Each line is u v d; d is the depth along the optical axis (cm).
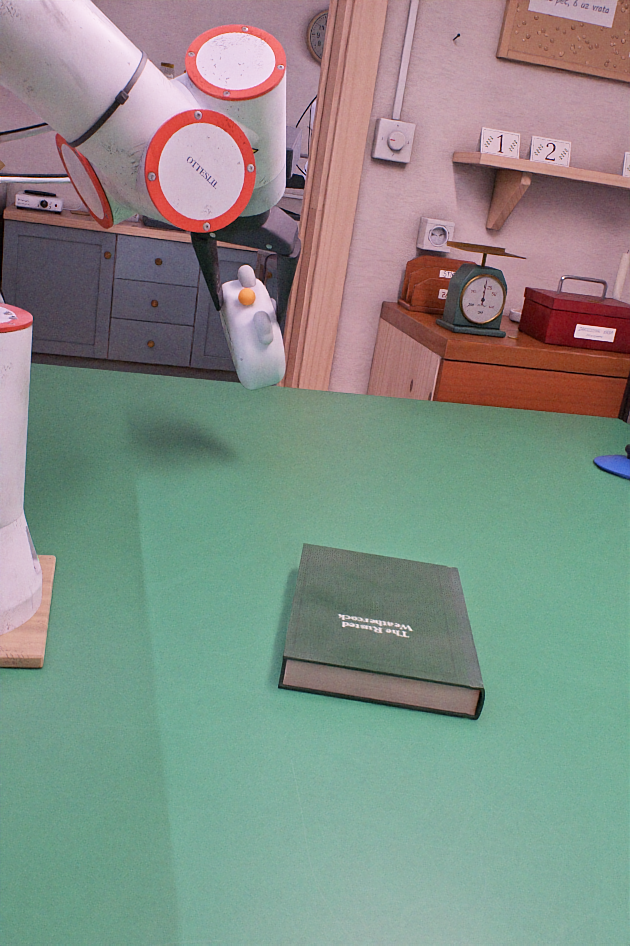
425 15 190.4
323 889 47.0
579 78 201.7
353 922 45.2
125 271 432.7
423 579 79.1
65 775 52.3
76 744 55.1
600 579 92.0
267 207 82.7
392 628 69.7
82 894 44.4
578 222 212.9
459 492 111.8
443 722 63.2
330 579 76.4
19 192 434.4
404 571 80.2
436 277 201.4
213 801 52.1
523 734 63.3
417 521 100.1
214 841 49.1
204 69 71.5
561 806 56.3
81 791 51.3
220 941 42.9
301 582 75.0
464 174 203.4
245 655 67.8
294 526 93.4
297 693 64.0
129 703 59.9
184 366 460.7
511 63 197.4
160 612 72.2
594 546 100.8
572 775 59.6
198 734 57.8
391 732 61.2
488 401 176.3
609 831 54.7
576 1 194.3
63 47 55.4
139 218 477.5
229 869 47.3
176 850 48.0
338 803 53.5
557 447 139.5
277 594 78.2
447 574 80.9
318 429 129.4
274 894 46.2
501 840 52.5
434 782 56.7
